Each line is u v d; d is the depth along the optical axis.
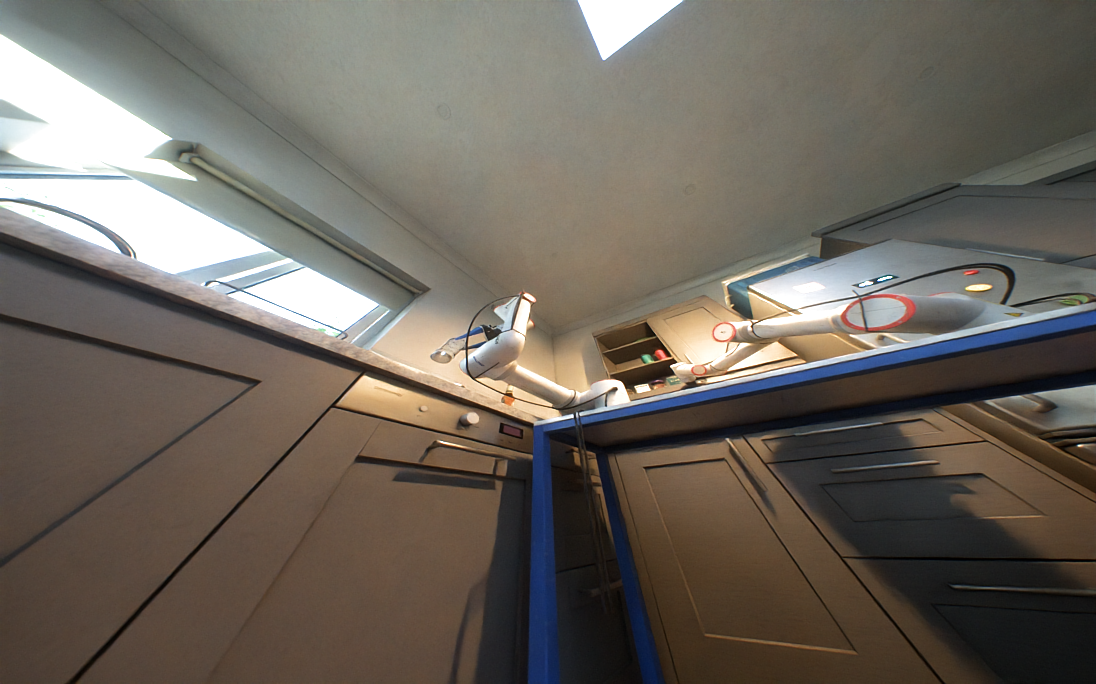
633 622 0.539
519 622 0.436
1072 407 0.572
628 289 2.705
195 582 0.238
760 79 1.439
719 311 1.772
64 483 0.221
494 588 0.443
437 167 1.745
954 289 0.873
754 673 0.559
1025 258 0.900
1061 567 0.491
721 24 1.276
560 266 2.440
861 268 1.115
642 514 0.883
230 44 1.283
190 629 0.224
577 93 1.465
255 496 0.296
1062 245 0.903
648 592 0.731
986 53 1.382
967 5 1.249
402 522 0.397
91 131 0.840
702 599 0.678
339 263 1.425
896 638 0.514
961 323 0.514
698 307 1.908
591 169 1.781
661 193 1.924
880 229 1.358
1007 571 0.512
